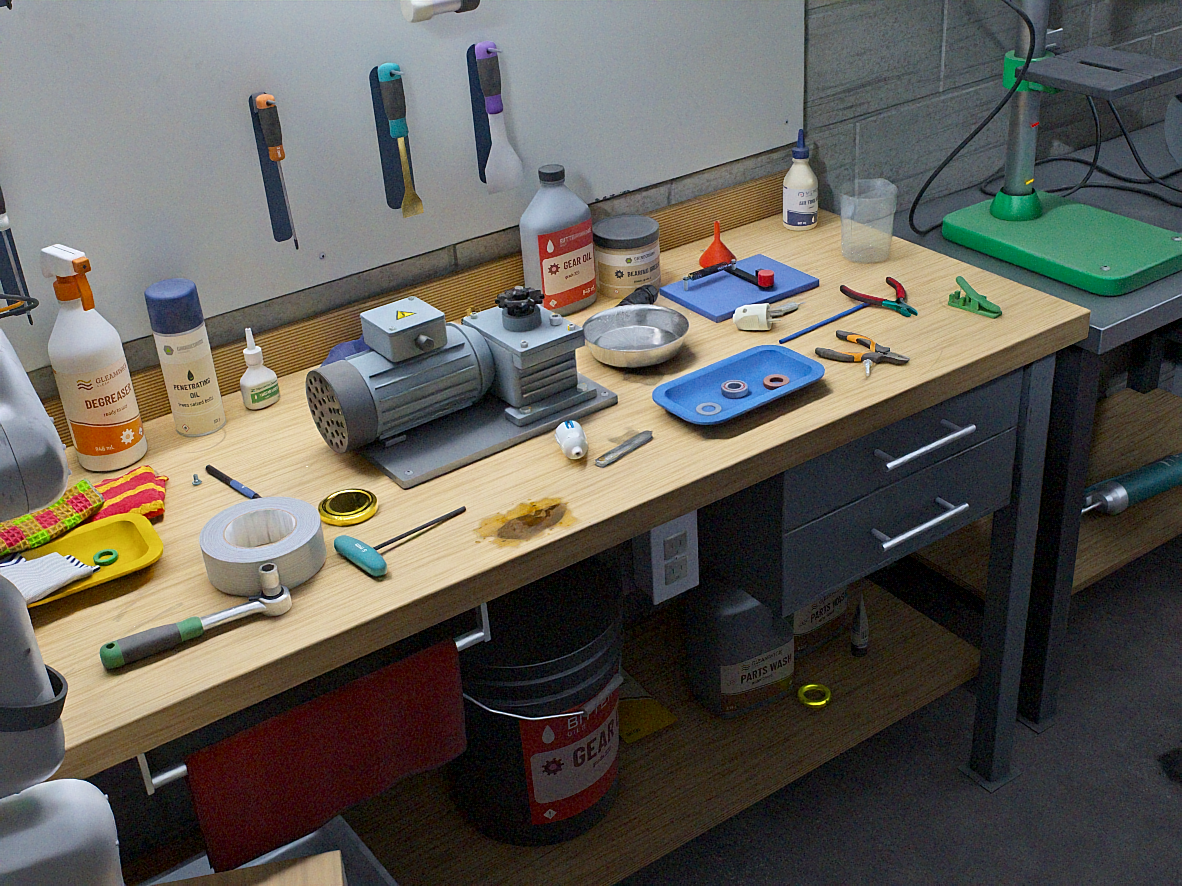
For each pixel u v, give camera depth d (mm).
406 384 1737
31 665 1026
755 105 2286
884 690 2362
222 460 1793
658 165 2220
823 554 1953
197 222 1827
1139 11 2787
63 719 1368
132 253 1793
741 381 1859
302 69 1828
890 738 2577
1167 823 2355
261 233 1883
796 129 2357
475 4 1856
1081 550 2674
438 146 1985
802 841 2373
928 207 2616
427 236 2031
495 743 1996
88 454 1771
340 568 1564
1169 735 2537
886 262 2205
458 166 2015
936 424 1986
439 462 1729
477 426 1803
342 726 1547
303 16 1802
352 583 1537
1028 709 2583
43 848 1057
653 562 1752
